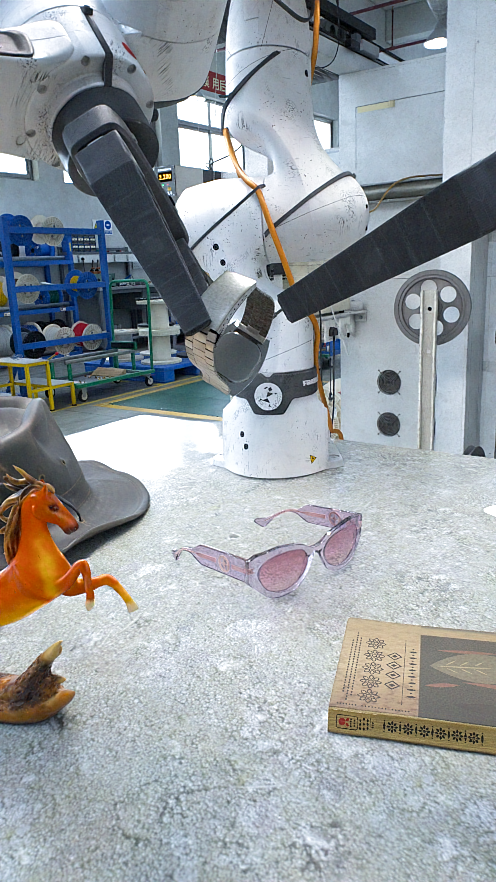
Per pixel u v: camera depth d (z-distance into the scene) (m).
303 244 0.844
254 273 0.866
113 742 0.410
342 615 0.546
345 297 0.297
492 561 0.631
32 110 0.414
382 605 0.559
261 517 0.766
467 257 2.352
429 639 0.477
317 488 0.857
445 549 0.661
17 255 7.714
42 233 5.733
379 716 0.403
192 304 0.334
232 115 0.846
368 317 3.122
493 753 0.385
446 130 2.297
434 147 2.783
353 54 2.831
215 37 0.501
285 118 0.821
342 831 0.339
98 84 0.409
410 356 3.047
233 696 0.449
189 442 1.112
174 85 0.508
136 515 0.759
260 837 0.337
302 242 0.841
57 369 7.583
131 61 0.418
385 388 3.181
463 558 0.640
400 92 2.811
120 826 0.348
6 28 0.391
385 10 10.222
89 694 0.458
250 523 0.750
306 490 0.851
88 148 0.349
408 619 0.536
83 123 0.357
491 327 2.814
